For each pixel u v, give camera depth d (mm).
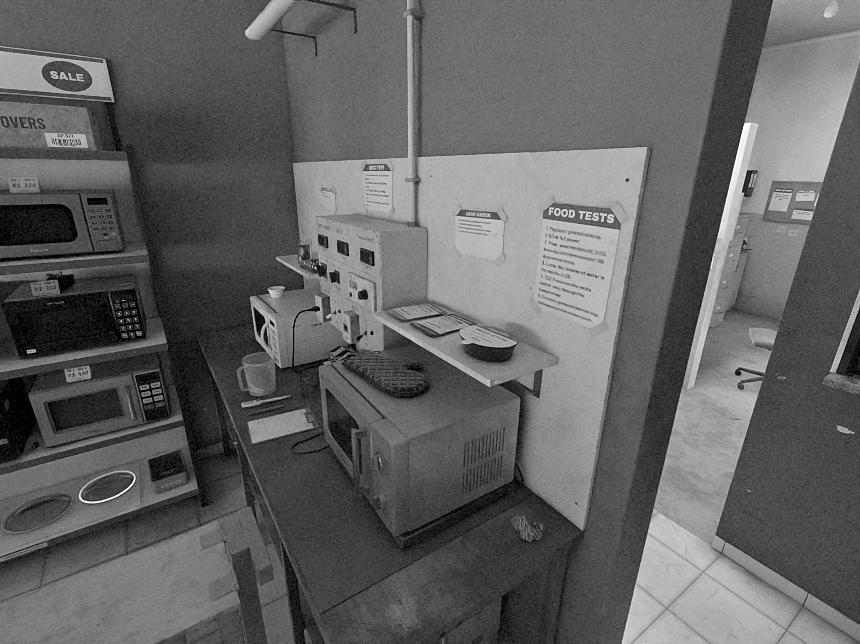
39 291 1807
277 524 1141
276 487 1261
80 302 1844
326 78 1962
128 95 2034
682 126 762
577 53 905
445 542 1079
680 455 2807
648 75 795
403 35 1408
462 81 1214
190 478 2366
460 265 1350
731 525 2023
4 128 1551
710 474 2631
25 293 1838
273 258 2627
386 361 1281
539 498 1232
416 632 870
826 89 4719
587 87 900
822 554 1743
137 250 1962
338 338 2111
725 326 5219
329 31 1851
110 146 2050
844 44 4543
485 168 1177
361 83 1699
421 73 1365
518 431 1261
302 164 2388
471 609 923
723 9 682
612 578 1092
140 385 2024
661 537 2170
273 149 2453
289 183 2555
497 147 1147
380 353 1405
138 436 2051
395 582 976
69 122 1637
